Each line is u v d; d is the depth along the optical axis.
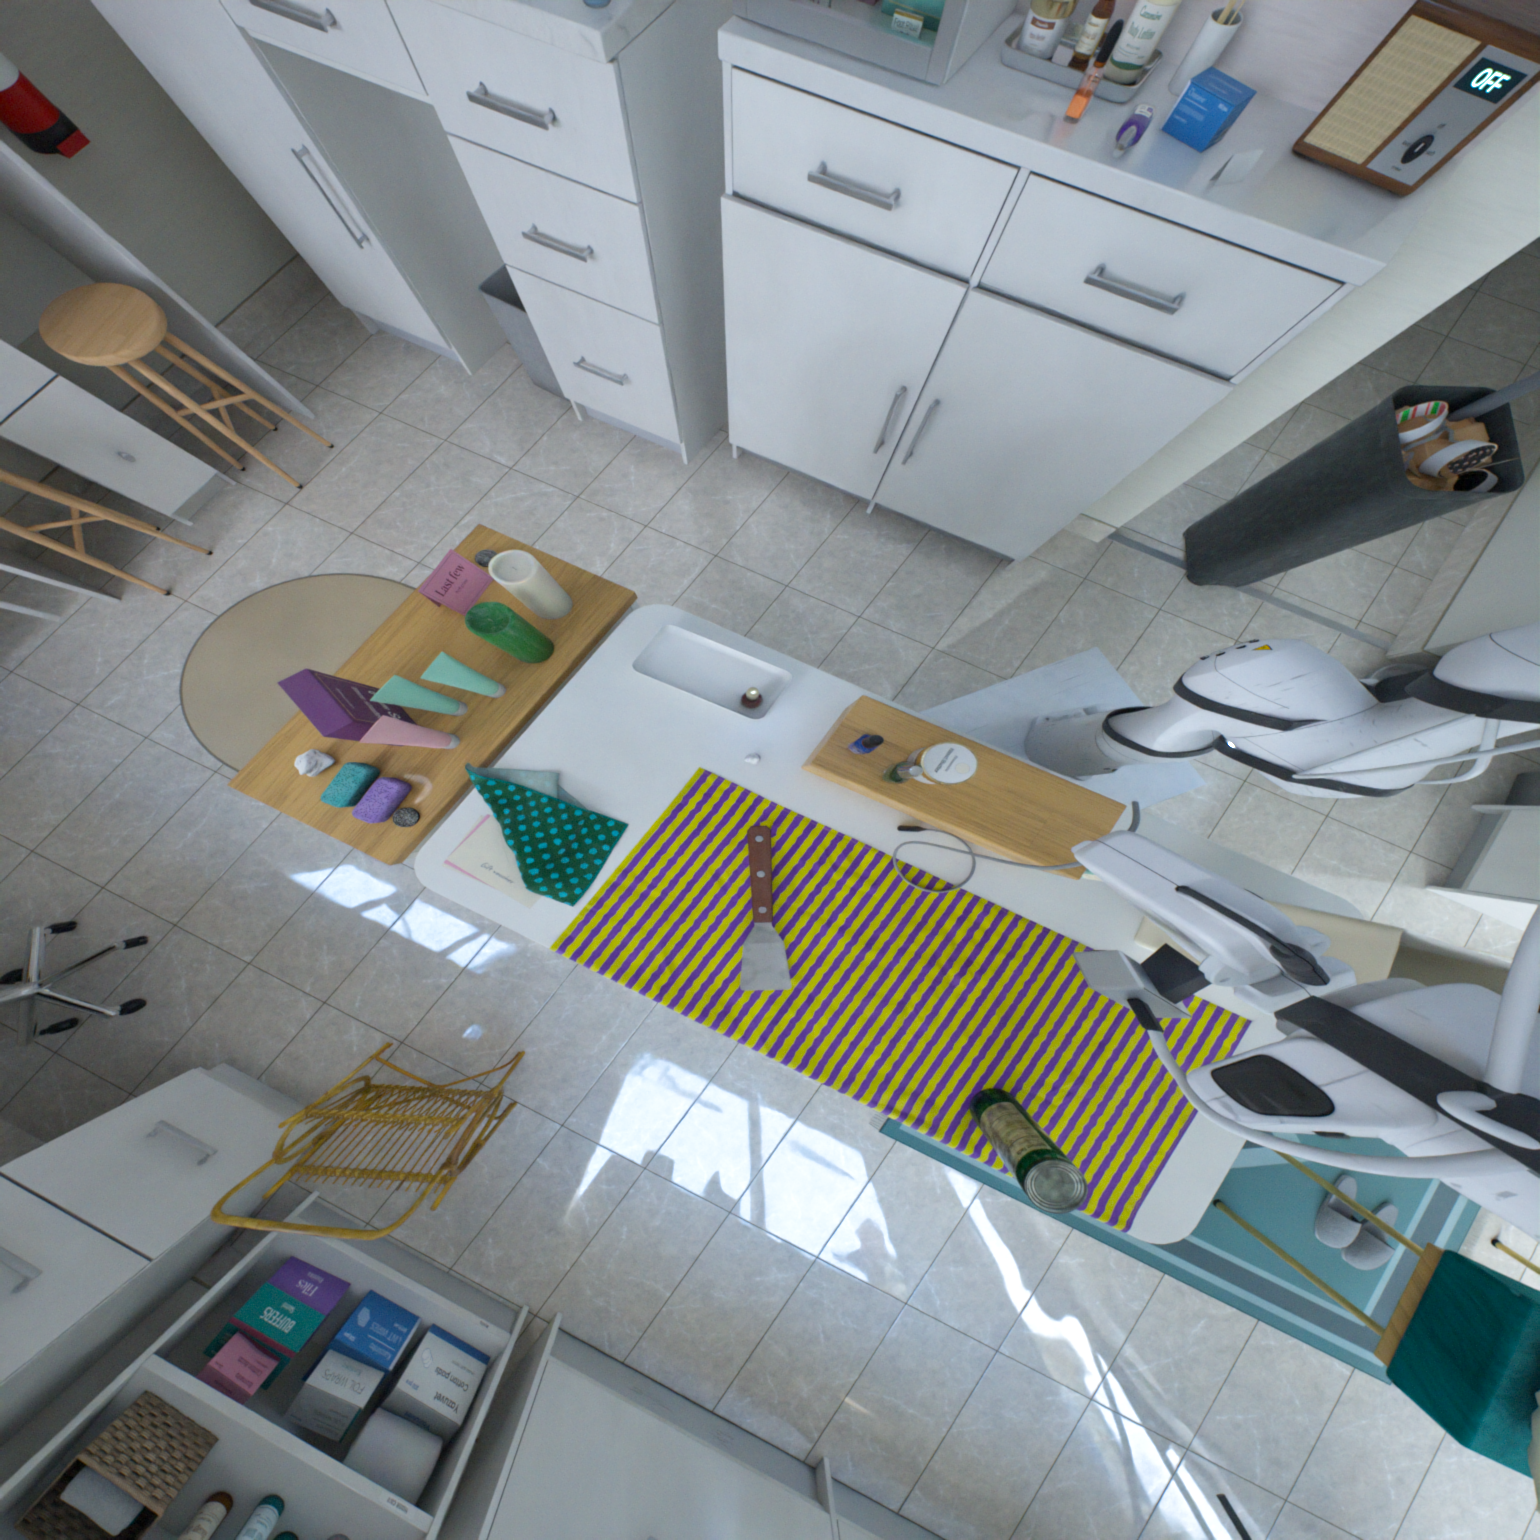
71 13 1.040
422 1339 1.071
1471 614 1.297
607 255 0.944
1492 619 1.245
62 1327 0.727
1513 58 0.507
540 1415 0.987
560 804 0.596
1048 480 1.090
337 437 1.526
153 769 1.367
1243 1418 1.139
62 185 1.155
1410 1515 1.111
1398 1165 0.138
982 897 0.594
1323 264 0.625
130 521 1.288
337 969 1.287
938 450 1.142
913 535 1.477
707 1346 1.160
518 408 1.542
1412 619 1.424
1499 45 0.505
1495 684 0.325
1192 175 0.623
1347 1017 0.165
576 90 0.715
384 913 1.309
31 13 1.009
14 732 1.383
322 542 1.472
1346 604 1.444
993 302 0.813
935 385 0.994
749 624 1.434
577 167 0.815
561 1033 1.264
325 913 1.309
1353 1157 0.146
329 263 1.323
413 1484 0.891
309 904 1.312
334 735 0.521
